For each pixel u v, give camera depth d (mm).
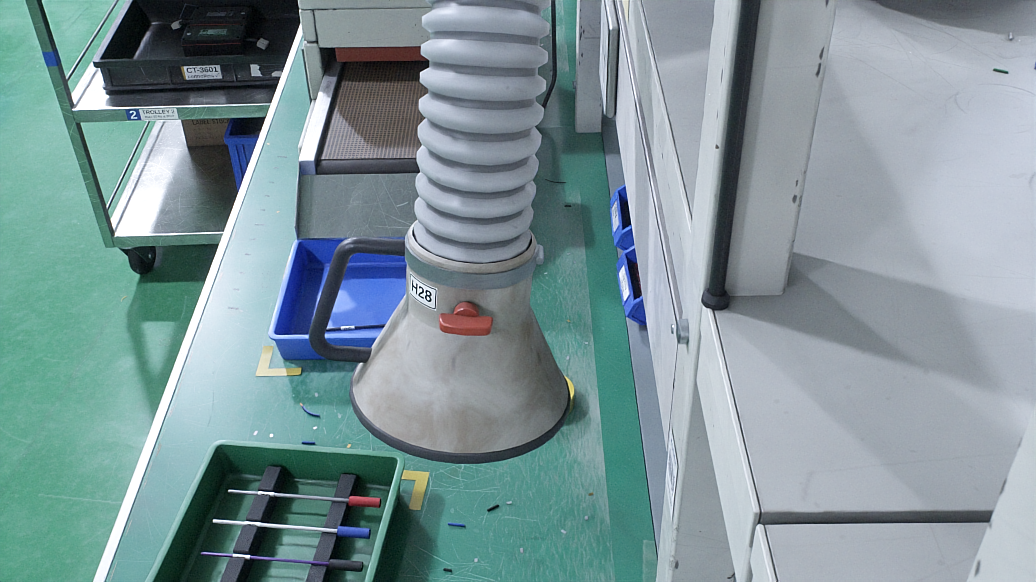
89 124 3312
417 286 751
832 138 600
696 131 609
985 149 587
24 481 2163
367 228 1320
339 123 1422
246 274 1360
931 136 599
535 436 780
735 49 414
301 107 1706
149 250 2676
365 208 1329
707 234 471
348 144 1379
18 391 2371
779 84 424
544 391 790
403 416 765
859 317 477
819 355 457
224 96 2379
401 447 764
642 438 1125
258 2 2652
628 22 829
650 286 683
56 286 2668
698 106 632
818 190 558
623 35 852
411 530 1033
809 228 531
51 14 3965
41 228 2870
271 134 1639
